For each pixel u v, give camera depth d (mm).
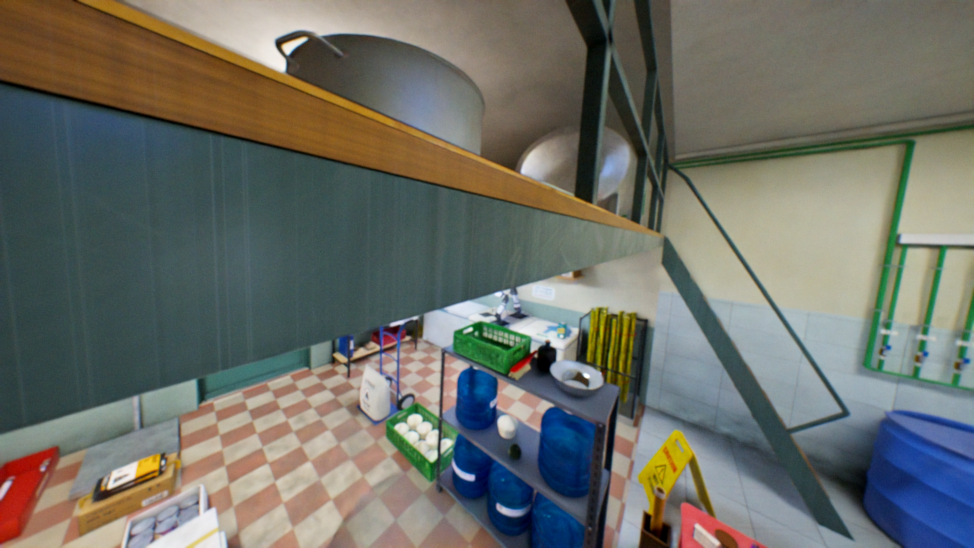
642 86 1284
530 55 1089
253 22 958
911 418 1475
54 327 50
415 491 1611
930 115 1481
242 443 1932
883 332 1616
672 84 1261
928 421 1533
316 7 886
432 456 1758
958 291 1487
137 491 1447
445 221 131
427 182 122
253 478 1664
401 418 2126
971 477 1209
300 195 80
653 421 2299
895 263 1615
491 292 171
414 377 2888
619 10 863
